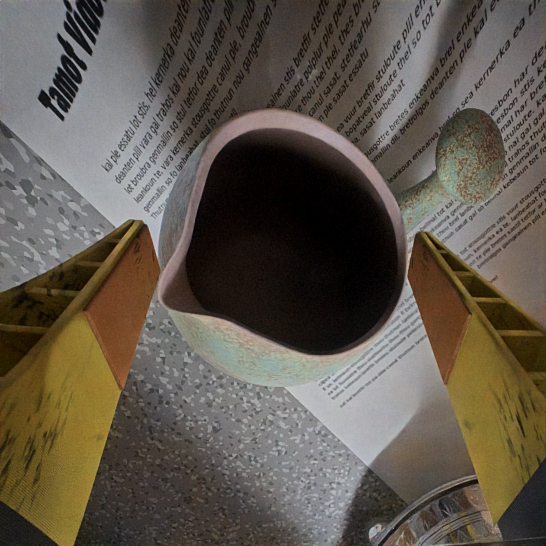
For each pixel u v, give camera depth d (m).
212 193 0.156
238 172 0.151
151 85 0.161
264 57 0.160
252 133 0.124
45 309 0.087
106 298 0.092
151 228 0.180
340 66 0.163
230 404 0.227
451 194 0.145
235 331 0.119
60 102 0.163
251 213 0.174
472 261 0.204
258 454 0.246
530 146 0.182
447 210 0.191
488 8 0.164
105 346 0.090
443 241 0.197
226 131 0.113
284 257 0.188
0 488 0.060
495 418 0.086
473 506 0.244
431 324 0.120
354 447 0.251
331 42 0.160
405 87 0.167
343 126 0.170
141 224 0.118
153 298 0.195
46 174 0.171
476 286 0.109
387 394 0.235
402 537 0.250
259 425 0.236
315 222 0.180
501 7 0.165
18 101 0.164
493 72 0.170
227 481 0.253
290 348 0.124
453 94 0.171
